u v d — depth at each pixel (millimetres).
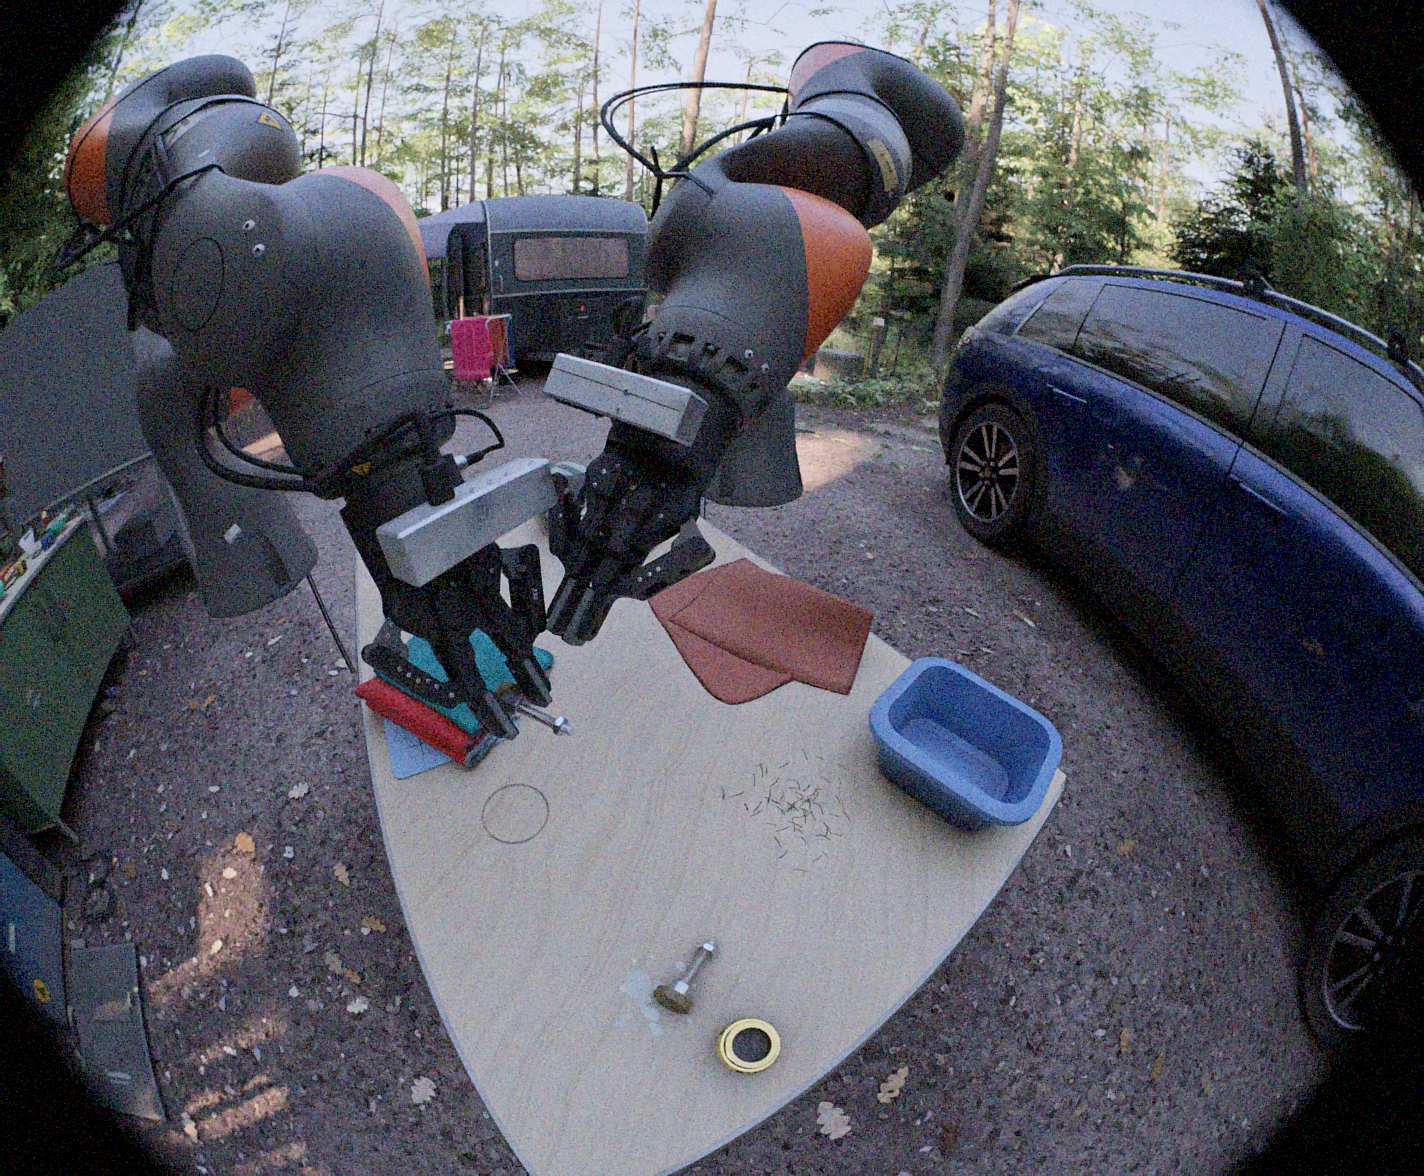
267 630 1452
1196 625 1003
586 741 421
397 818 325
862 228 285
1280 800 575
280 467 173
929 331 8259
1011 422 1950
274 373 155
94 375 790
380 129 8884
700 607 596
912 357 8454
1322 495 535
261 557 531
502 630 276
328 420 175
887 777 394
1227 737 850
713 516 2399
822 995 236
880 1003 226
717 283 263
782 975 250
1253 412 764
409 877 283
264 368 145
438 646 263
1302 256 1200
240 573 505
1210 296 872
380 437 163
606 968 251
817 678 500
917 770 330
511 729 276
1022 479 1917
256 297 119
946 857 321
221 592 492
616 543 284
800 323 278
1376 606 334
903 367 7561
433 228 5150
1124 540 1329
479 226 4432
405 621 228
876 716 370
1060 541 1695
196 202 88
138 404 321
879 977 243
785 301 267
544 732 426
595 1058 194
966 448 2361
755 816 363
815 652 524
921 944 261
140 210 72
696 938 274
